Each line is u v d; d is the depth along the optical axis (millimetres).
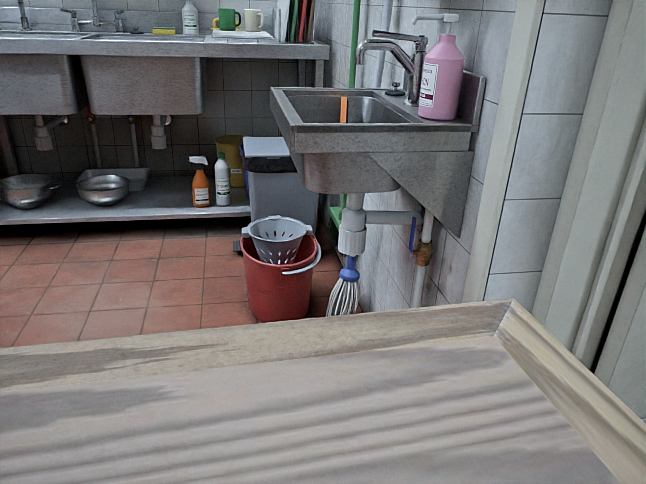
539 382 427
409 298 1379
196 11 2451
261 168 1985
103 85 2073
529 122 821
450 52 930
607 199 861
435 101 962
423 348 464
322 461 345
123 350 445
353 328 488
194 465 339
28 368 419
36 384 402
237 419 377
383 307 1626
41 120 2321
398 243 1451
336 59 2149
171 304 1883
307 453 351
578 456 357
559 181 880
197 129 2780
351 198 1189
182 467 337
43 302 1862
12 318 1764
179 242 2360
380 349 460
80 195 2347
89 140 2703
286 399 398
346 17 1942
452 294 1105
